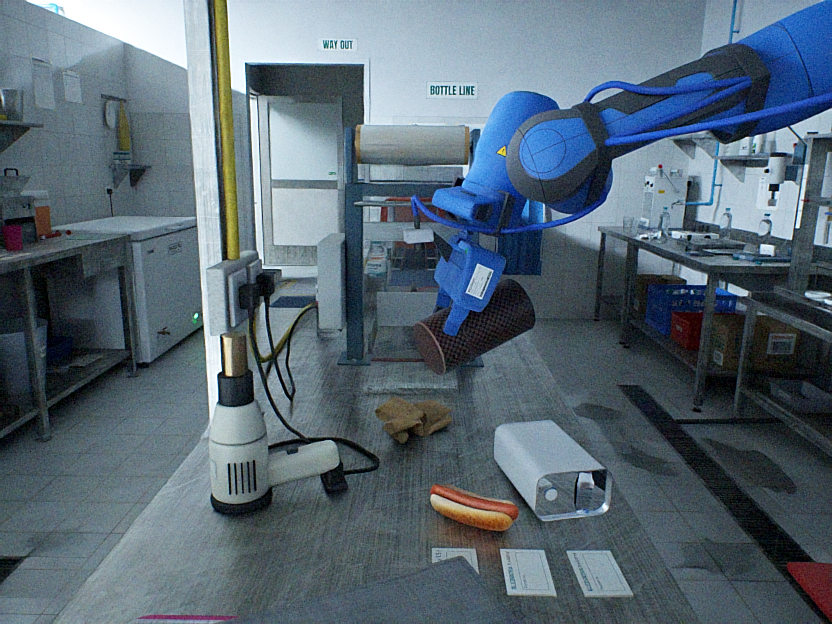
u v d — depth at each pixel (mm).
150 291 3946
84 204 4477
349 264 1506
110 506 2405
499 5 4941
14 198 3086
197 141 1038
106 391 3606
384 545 809
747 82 633
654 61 5023
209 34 1003
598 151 667
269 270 6950
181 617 674
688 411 3426
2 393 3029
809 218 3052
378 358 1586
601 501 887
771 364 3410
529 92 794
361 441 1112
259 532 834
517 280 5422
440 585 726
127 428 3109
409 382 1418
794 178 3325
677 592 727
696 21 4956
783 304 3139
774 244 3872
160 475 2648
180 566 761
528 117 791
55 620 669
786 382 3077
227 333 867
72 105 4306
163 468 2709
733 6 4352
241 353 856
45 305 4031
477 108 5113
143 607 690
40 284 3975
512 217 821
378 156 1378
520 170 704
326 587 727
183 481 964
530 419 1219
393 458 1049
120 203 5009
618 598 715
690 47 4998
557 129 685
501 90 5081
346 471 959
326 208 7981
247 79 5134
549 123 691
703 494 2554
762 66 635
